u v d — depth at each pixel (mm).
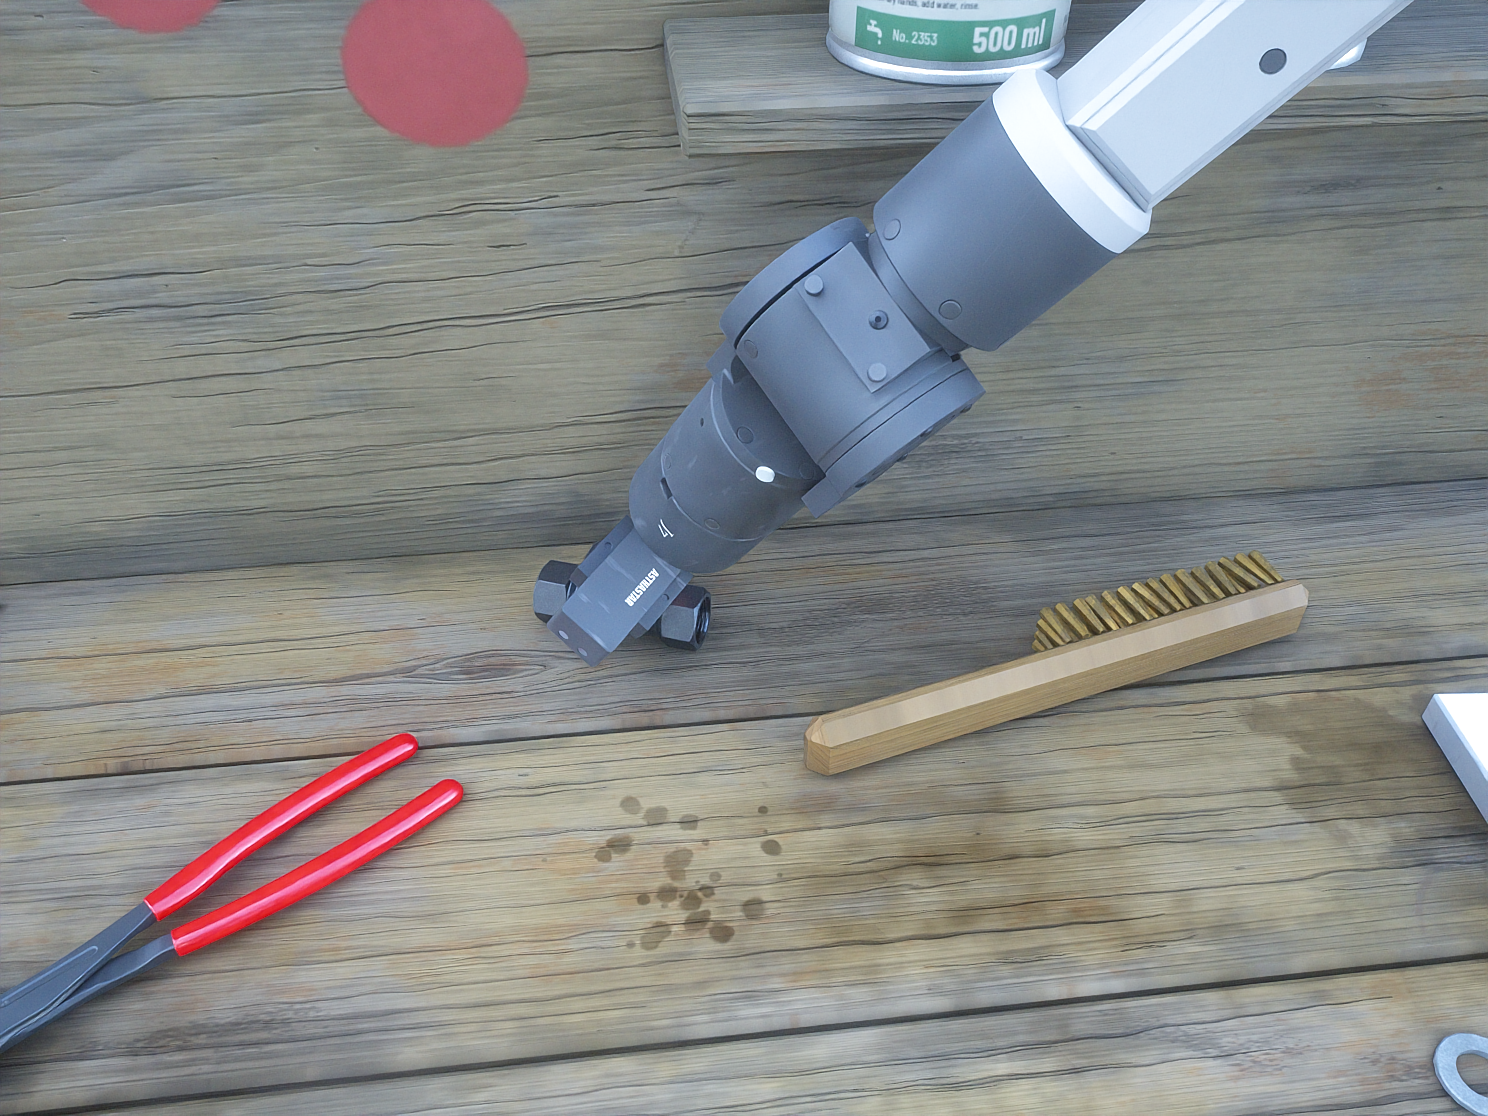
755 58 414
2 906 450
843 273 342
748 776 498
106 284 497
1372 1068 399
